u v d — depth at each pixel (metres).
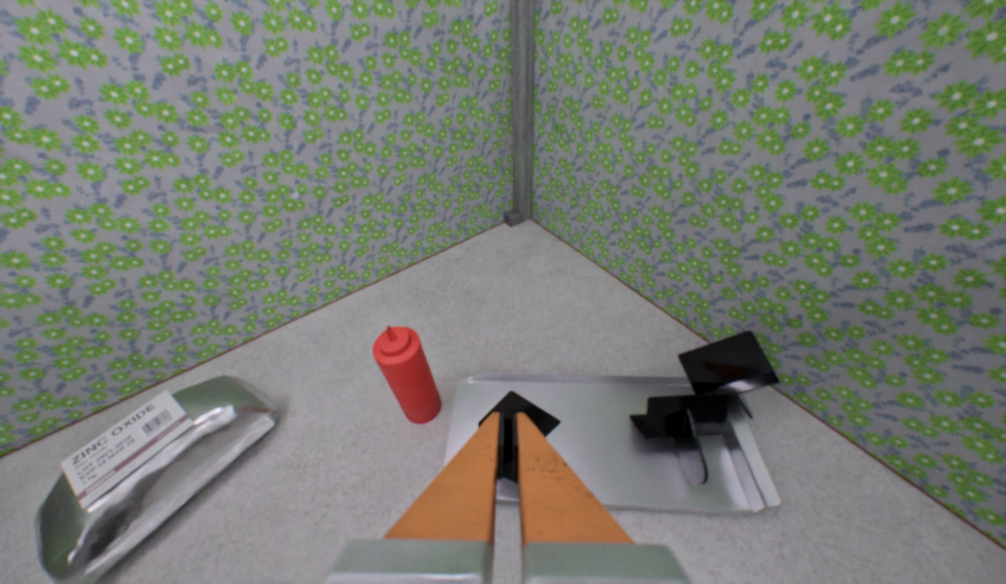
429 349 0.600
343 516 0.435
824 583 0.374
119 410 0.546
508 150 0.727
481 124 0.655
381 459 0.480
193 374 0.585
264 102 0.452
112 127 0.387
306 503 0.447
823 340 0.440
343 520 0.432
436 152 0.634
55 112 0.358
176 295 0.517
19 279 0.411
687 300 0.582
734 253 0.481
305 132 0.497
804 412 0.500
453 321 0.640
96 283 0.455
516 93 0.649
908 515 0.412
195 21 0.379
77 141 0.378
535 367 0.568
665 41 0.430
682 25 0.408
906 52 0.288
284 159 0.500
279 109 0.465
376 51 0.492
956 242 0.314
